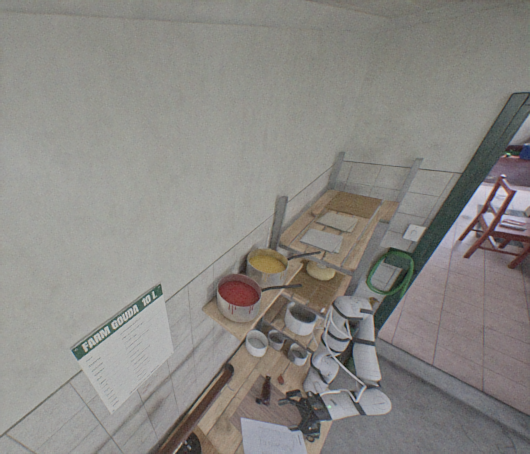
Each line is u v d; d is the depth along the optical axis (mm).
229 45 544
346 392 824
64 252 442
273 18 593
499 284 2411
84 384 611
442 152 1232
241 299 875
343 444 1556
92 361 596
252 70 632
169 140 520
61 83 343
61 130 365
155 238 604
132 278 598
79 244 458
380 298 1782
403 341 2060
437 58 1118
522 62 962
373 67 1292
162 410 1030
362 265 904
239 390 1295
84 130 389
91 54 357
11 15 283
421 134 1262
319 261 1067
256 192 911
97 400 675
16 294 408
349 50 1046
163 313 747
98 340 583
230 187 766
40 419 548
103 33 358
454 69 1095
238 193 816
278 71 719
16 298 410
